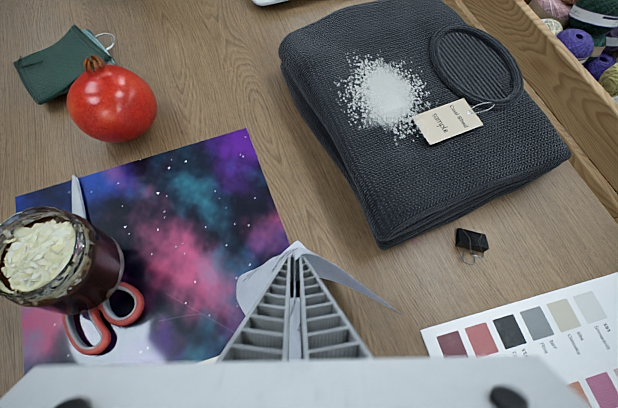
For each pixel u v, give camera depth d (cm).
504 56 41.6
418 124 37.7
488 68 41.5
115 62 49.9
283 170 43.3
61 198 41.1
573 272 38.9
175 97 47.6
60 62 46.9
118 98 38.0
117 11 54.1
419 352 35.2
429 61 42.9
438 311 36.9
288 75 45.9
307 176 43.1
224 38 52.2
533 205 42.1
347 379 6.8
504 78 40.9
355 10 45.5
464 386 6.7
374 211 34.9
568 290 37.9
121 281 36.6
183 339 35.2
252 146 44.5
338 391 6.5
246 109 47.0
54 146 44.1
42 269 28.8
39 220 31.5
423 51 43.6
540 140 37.7
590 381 34.3
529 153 37.3
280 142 45.0
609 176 55.8
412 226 36.2
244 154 44.0
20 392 6.3
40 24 52.6
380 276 38.3
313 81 40.5
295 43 43.3
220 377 6.8
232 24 53.4
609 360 35.1
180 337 35.2
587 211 41.9
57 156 43.5
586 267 39.1
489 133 37.7
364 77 41.1
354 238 40.0
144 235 39.5
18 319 35.7
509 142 37.5
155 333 35.3
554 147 37.5
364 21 44.8
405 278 38.2
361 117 39.0
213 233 39.7
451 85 40.5
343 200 41.8
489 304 37.3
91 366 7.0
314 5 55.5
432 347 35.3
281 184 42.5
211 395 6.3
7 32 51.9
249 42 52.0
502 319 36.5
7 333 35.2
